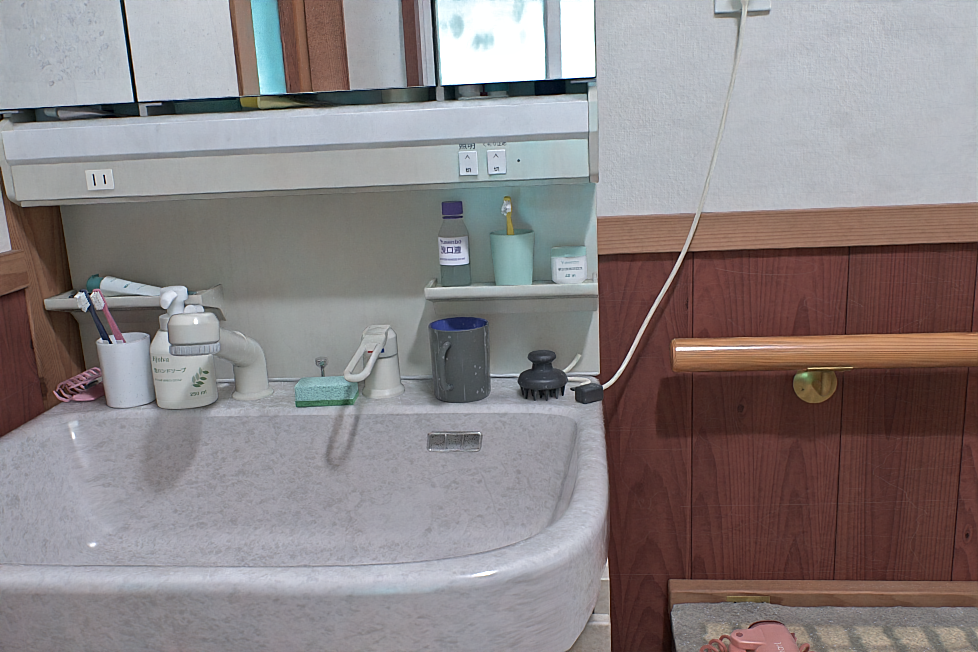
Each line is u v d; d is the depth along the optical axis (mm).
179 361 1172
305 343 1278
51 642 764
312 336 1274
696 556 1320
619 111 1187
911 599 1265
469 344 1136
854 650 1168
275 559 1158
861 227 1174
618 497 1310
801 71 1153
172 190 1129
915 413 1237
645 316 1242
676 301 1232
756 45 1151
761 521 1297
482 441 1146
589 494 865
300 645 740
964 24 1120
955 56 1130
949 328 1204
